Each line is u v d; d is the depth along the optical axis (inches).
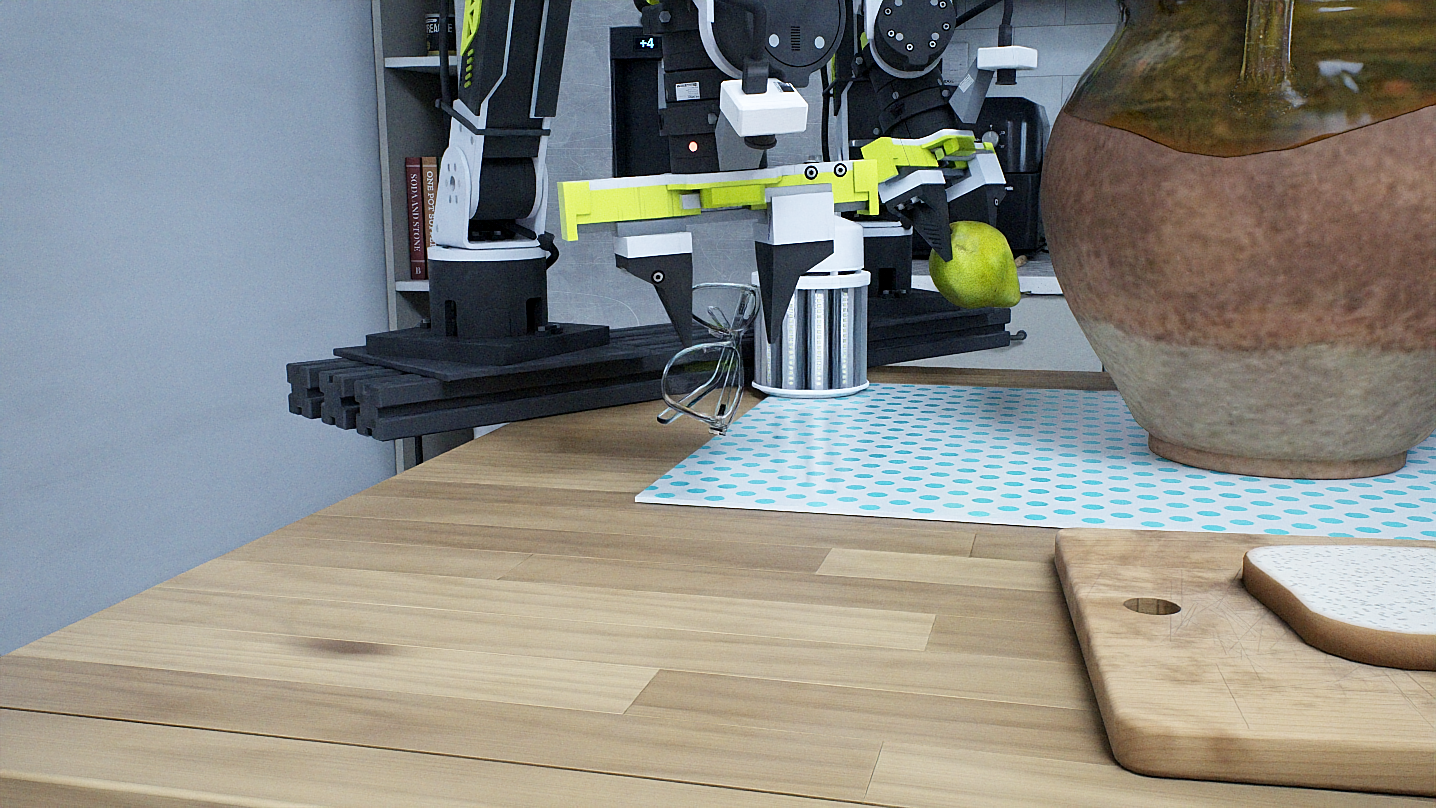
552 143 93.36
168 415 81.19
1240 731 16.82
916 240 103.26
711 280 91.98
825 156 54.44
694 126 29.39
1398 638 18.68
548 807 16.43
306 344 95.24
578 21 91.42
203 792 16.99
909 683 20.18
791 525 28.97
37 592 71.65
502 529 28.88
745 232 90.79
